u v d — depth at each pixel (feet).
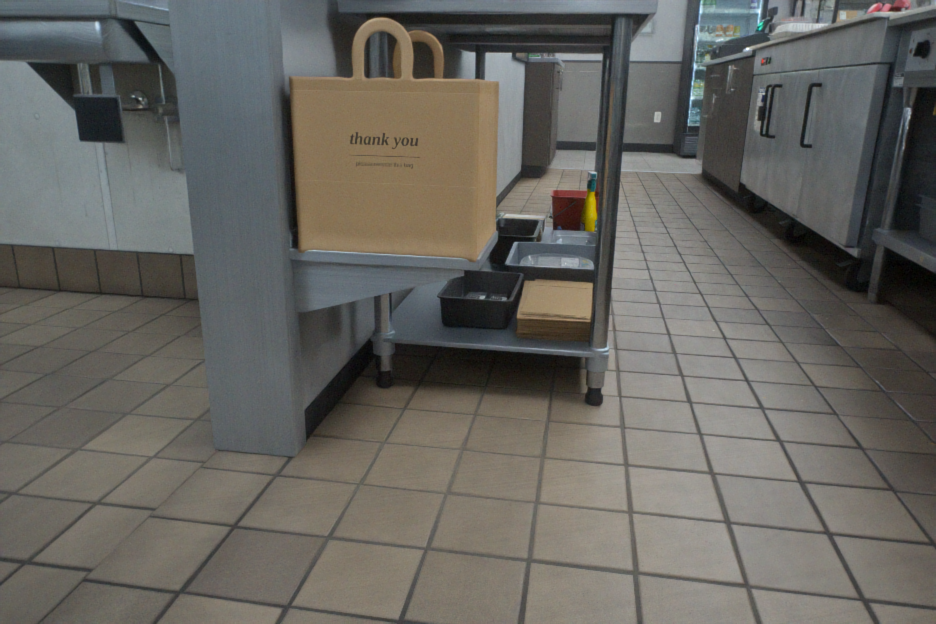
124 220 7.413
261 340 4.178
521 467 4.324
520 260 7.244
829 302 7.889
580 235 8.251
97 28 5.633
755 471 4.326
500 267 7.390
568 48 8.965
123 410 4.975
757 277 8.903
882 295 8.194
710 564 3.463
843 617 3.132
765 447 4.622
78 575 3.305
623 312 7.392
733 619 3.107
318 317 4.695
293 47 4.032
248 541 3.580
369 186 3.920
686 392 5.460
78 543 3.536
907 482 4.235
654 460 4.432
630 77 26.199
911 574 3.424
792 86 10.535
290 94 3.826
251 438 4.393
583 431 4.797
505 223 8.347
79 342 6.254
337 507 3.877
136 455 4.390
